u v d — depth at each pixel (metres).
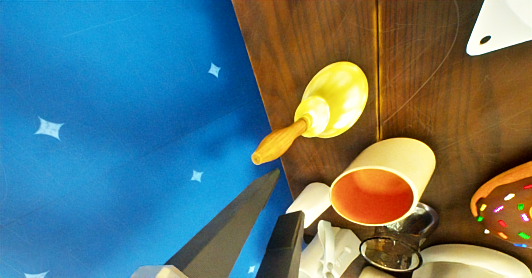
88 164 0.210
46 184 0.193
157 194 0.262
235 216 0.058
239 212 0.060
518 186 0.135
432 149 0.178
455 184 0.182
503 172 0.148
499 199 0.146
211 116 0.290
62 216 0.205
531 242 0.144
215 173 0.313
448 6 0.127
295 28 0.195
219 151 0.310
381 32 0.155
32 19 0.168
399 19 0.145
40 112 0.181
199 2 0.250
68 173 0.201
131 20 0.211
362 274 0.305
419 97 0.163
